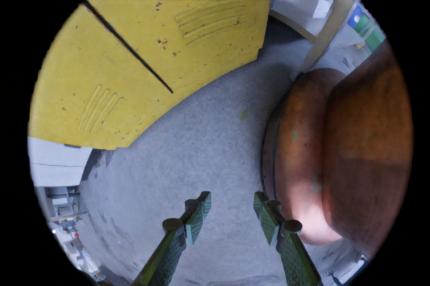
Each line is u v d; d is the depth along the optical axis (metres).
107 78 0.123
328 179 0.106
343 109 0.088
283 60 0.370
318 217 0.111
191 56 0.222
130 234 0.342
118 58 0.111
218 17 0.146
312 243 0.108
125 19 0.057
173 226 0.054
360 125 0.055
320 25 0.147
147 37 0.117
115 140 0.283
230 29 0.190
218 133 0.359
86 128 0.147
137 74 0.174
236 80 0.378
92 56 0.061
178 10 0.098
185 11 0.107
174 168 0.361
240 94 0.369
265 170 0.250
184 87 0.337
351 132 0.070
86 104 0.113
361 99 0.051
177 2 0.081
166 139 0.379
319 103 0.139
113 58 0.102
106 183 0.404
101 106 0.156
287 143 0.162
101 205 0.396
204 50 0.224
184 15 0.113
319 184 0.122
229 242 0.298
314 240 0.105
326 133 0.124
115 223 0.363
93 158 0.412
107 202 0.389
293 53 0.370
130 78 0.168
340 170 0.084
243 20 0.171
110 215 0.375
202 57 0.243
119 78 0.147
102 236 0.364
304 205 0.125
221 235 0.306
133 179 0.378
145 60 0.159
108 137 0.245
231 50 0.263
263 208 0.086
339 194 0.078
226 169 0.340
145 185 0.367
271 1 0.113
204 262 0.287
